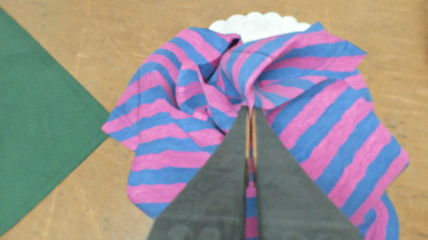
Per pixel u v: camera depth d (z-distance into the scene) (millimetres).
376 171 159
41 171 215
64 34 283
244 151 100
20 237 196
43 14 303
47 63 267
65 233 192
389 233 163
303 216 67
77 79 254
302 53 167
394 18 233
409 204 169
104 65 256
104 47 267
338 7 247
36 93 252
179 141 173
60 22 293
